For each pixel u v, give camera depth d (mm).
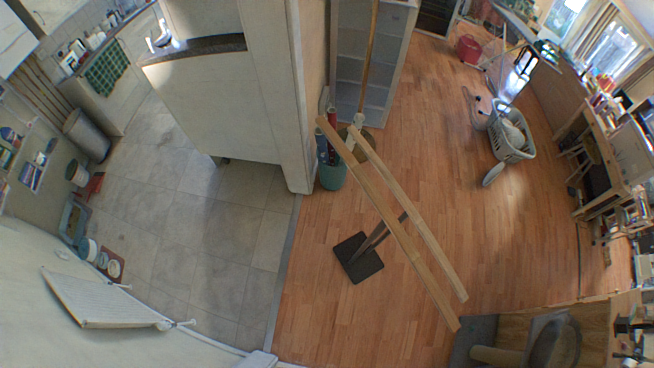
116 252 1193
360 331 1069
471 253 1213
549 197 1349
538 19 1834
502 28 2305
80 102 1098
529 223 1268
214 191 1382
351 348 1031
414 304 1116
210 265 1202
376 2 619
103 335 437
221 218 1314
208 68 684
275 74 596
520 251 1191
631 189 556
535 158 1504
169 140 1558
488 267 1170
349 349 1029
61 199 1175
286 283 1175
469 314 1064
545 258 1147
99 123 1428
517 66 2163
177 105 892
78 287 524
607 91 1187
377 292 1152
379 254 1233
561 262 1112
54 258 673
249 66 672
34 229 740
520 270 1138
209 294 1135
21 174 597
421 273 434
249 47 516
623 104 1407
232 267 1203
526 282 1097
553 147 1577
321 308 1123
